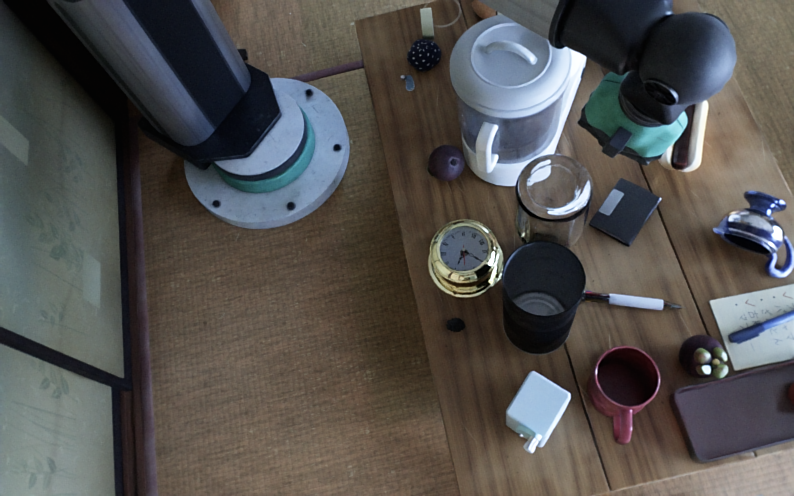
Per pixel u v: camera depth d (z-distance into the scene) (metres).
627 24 0.558
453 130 1.208
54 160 1.718
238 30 2.270
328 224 1.952
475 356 1.048
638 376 1.005
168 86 1.705
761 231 0.983
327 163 1.975
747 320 1.015
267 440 1.740
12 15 1.674
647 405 0.991
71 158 1.808
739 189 1.099
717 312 1.025
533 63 0.942
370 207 1.957
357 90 2.119
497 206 1.140
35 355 1.473
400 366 1.768
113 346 1.791
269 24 2.263
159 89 1.693
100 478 1.646
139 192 2.072
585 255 1.089
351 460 1.695
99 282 1.798
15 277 1.444
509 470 0.980
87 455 1.616
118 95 2.153
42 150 1.673
